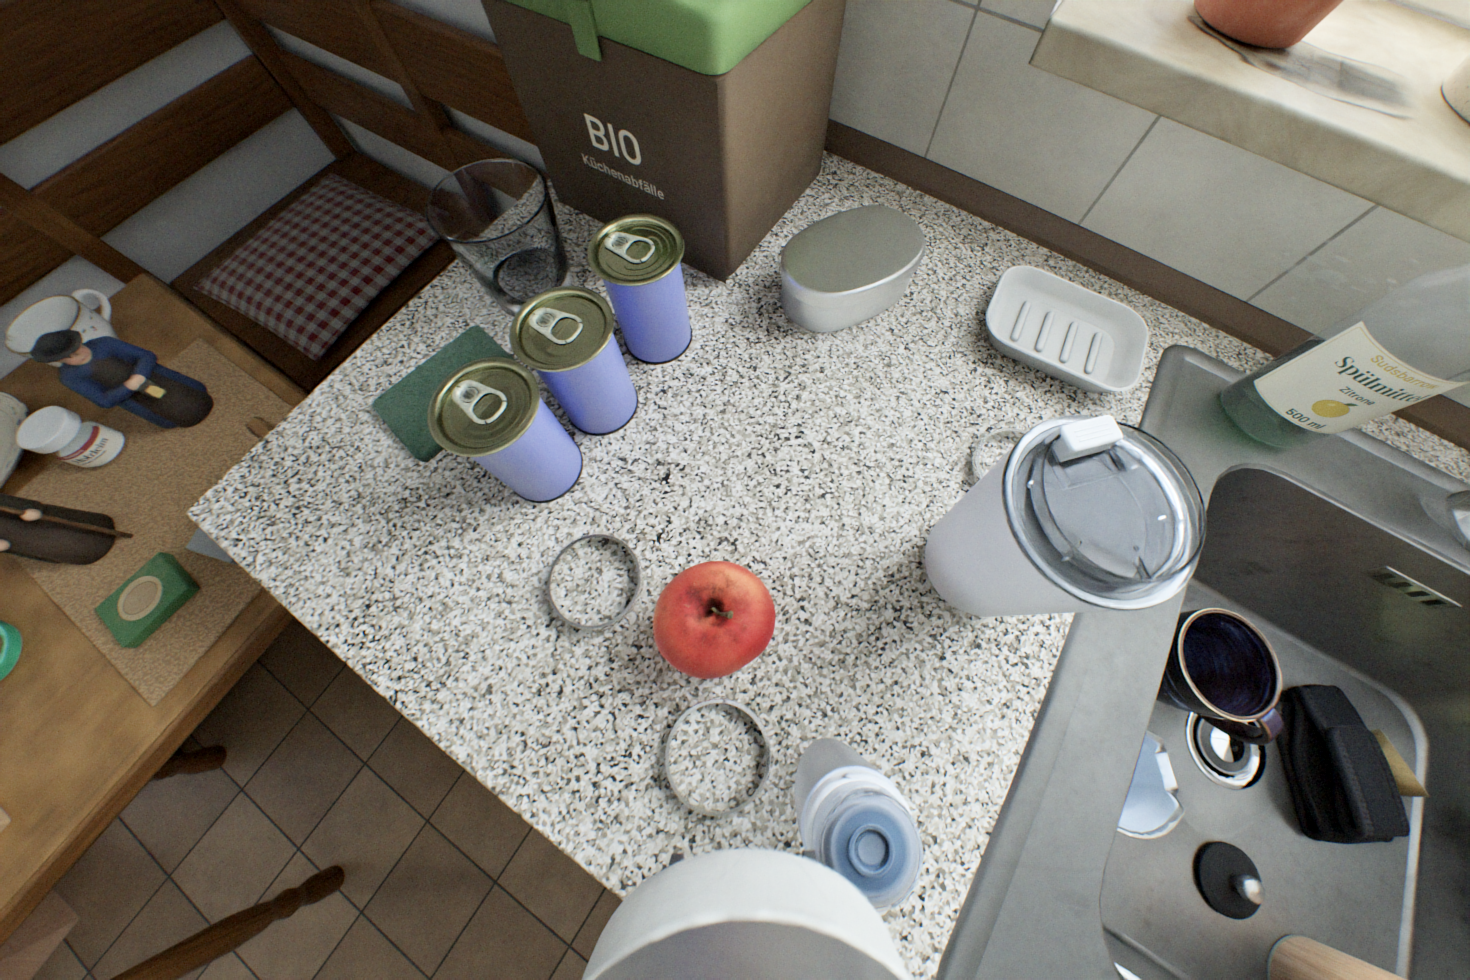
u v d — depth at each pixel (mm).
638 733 280
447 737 277
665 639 253
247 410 541
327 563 314
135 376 462
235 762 1030
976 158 415
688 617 254
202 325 591
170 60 819
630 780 271
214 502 328
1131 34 306
